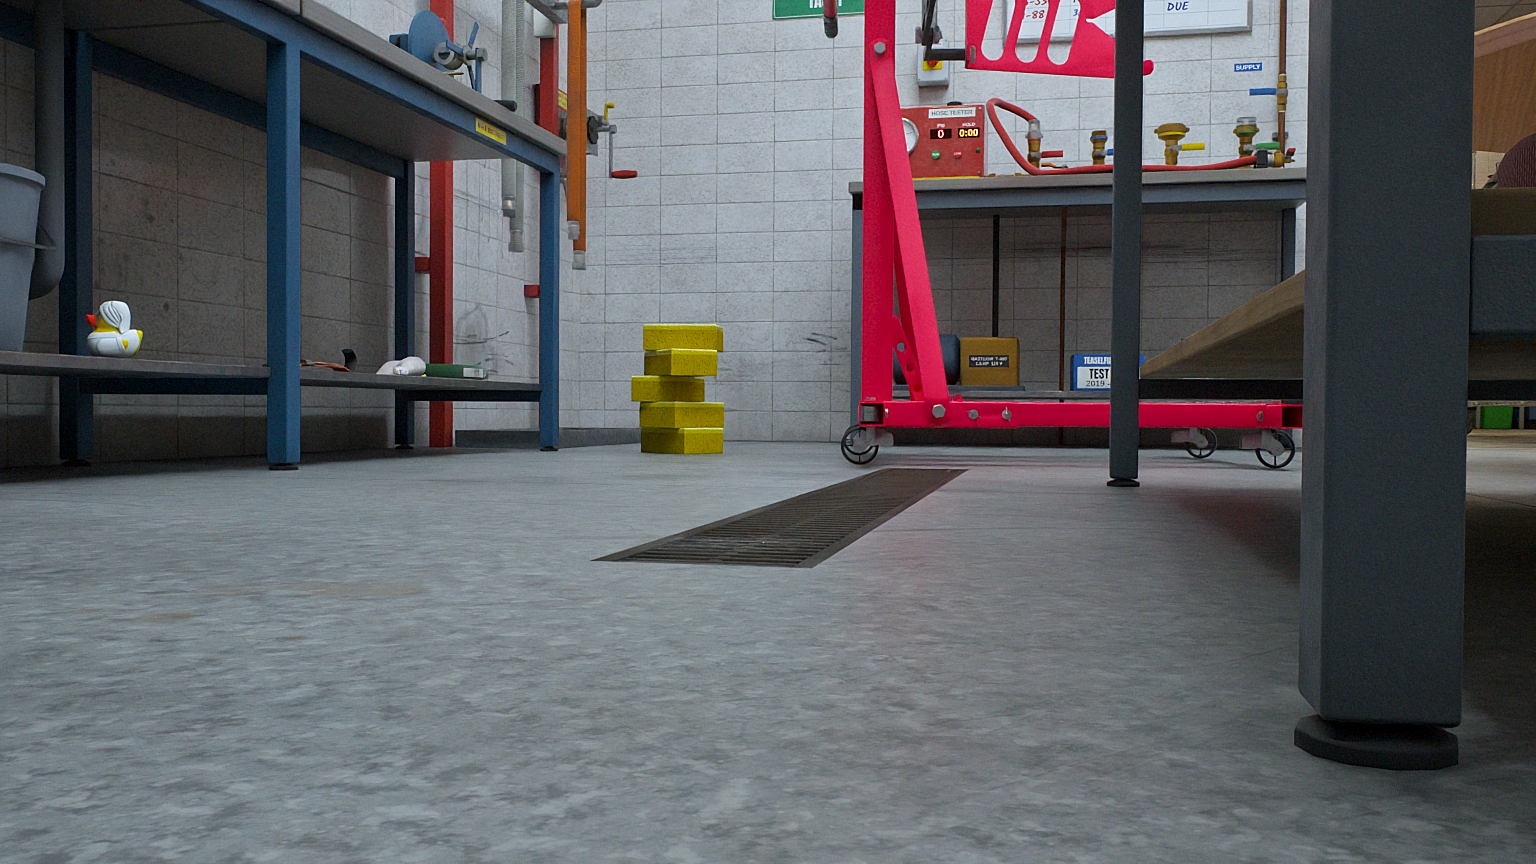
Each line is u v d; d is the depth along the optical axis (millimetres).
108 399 2444
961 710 449
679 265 4769
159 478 1899
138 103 2514
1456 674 376
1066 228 4462
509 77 3669
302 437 3077
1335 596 383
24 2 2104
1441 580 376
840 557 923
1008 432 4518
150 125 2548
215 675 499
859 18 4605
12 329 1723
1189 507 1453
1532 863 299
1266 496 1664
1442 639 377
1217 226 4353
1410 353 377
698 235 4751
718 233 4736
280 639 578
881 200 2844
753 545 1013
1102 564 892
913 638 592
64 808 332
